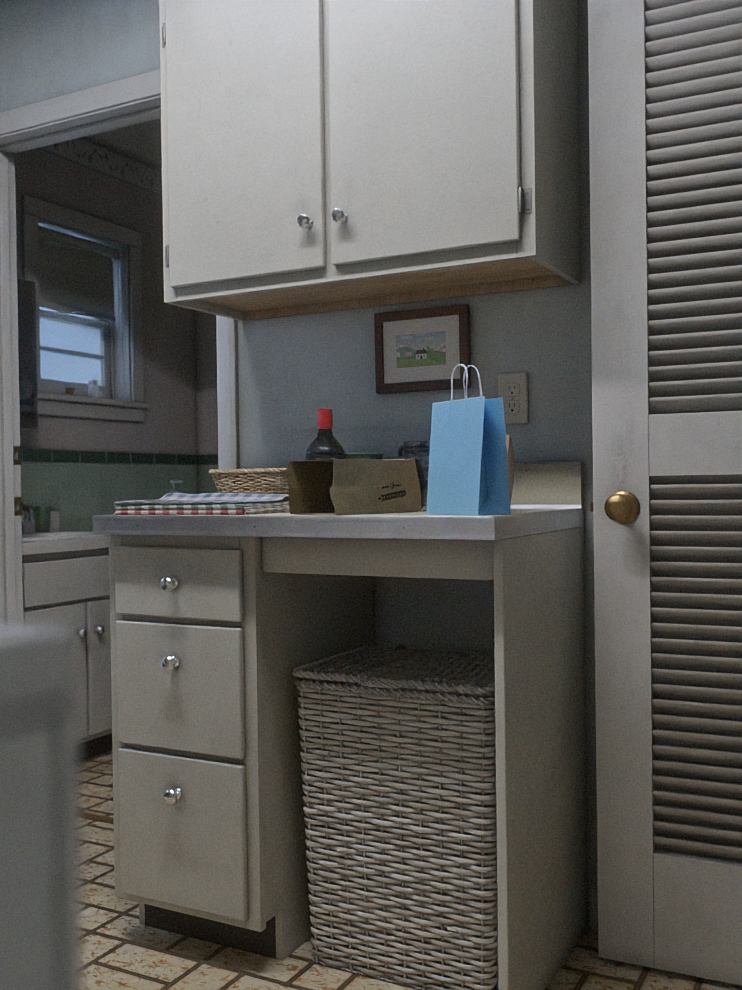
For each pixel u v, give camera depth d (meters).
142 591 2.043
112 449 4.202
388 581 2.354
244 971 1.962
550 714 1.909
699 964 1.887
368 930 1.932
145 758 2.047
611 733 1.954
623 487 1.935
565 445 2.143
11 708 0.327
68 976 0.347
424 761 1.849
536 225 1.855
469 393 2.247
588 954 2.013
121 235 4.235
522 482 2.169
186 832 1.999
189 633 1.987
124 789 2.075
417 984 1.884
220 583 1.948
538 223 1.867
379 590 2.365
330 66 2.034
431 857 1.856
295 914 2.049
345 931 1.956
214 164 2.177
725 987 1.874
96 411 4.099
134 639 2.055
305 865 2.085
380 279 2.154
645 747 1.925
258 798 1.933
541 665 1.862
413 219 1.951
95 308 4.197
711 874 1.875
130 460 4.283
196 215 2.203
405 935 1.886
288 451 2.481
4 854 0.322
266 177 2.113
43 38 2.854
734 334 1.845
